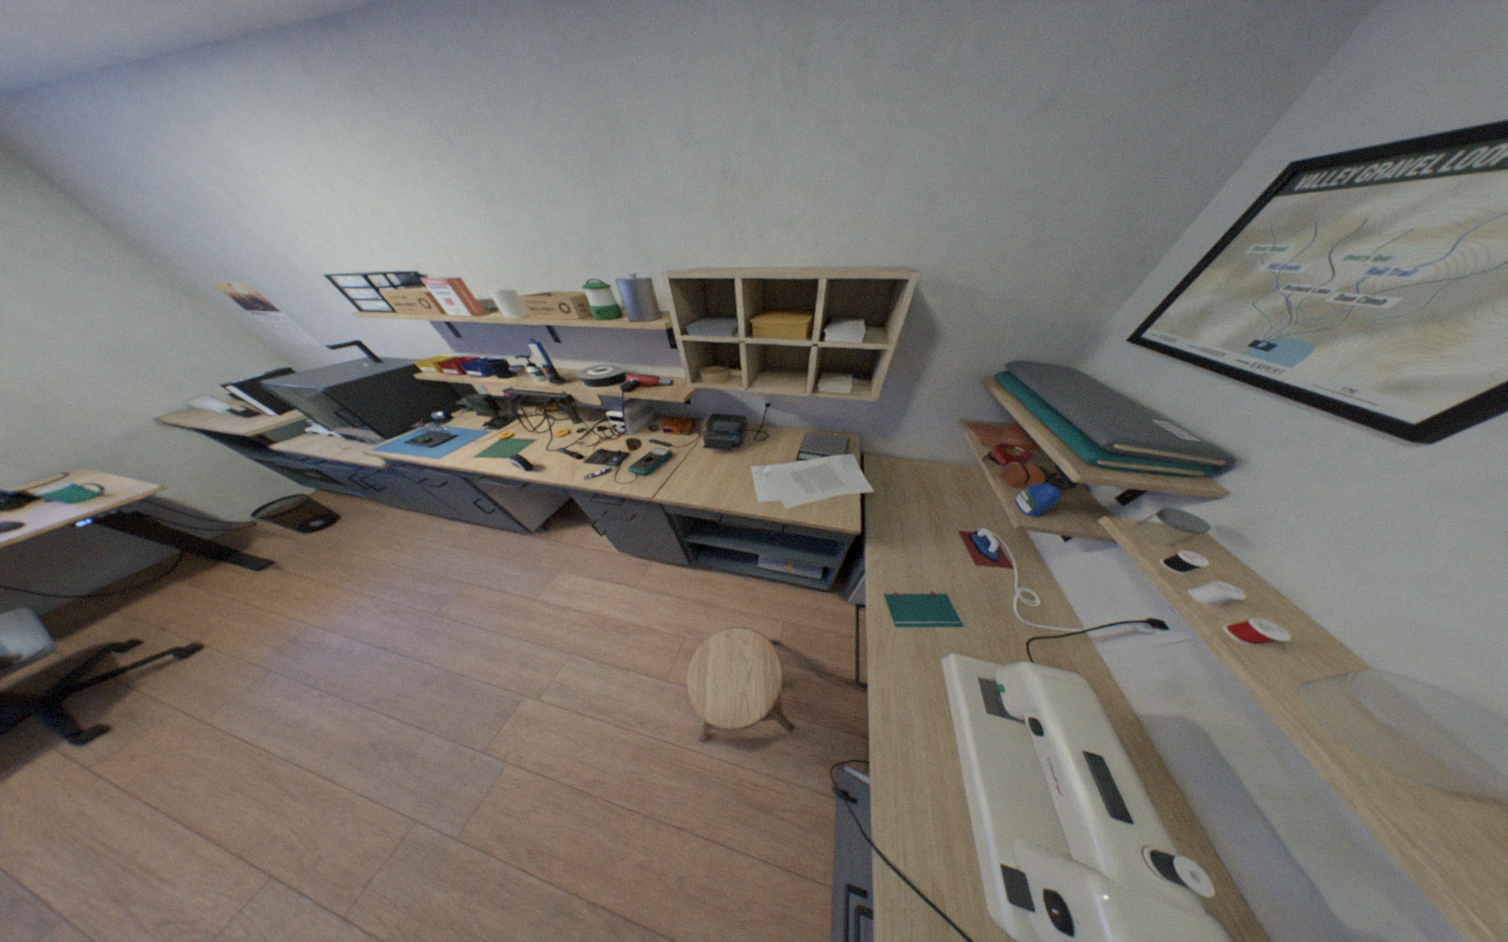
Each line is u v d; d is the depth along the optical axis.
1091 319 0.910
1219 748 0.529
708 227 0.951
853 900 0.631
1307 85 0.571
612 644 1.363
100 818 0.961
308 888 0.849
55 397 1.468
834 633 1.388
